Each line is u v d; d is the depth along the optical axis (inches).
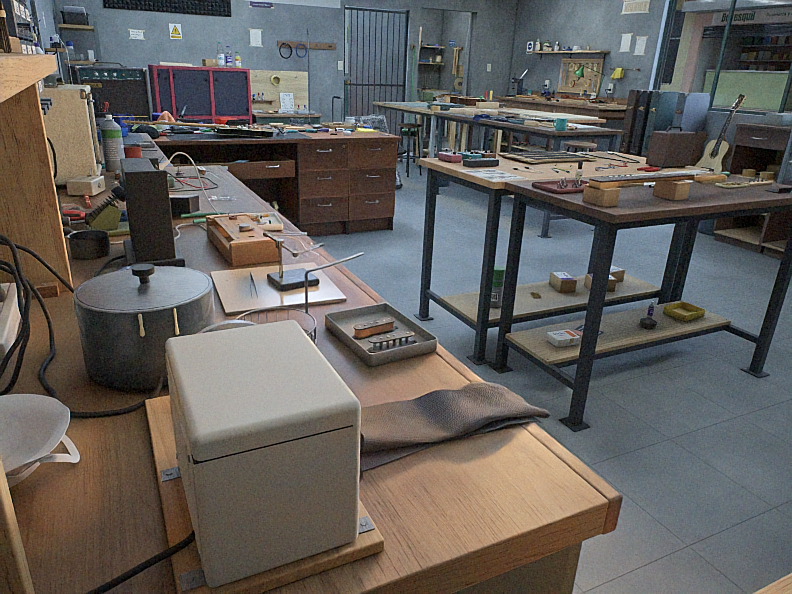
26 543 18.79
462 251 172.31
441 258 165.24
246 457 15.66
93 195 64.57
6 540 12.77
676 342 118.53
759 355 105.64
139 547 18.79
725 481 78.22
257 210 61.64
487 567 19.75
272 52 314.60
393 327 34.51
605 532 22.24
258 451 15.76
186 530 18.90
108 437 24.13
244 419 15.69
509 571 21.06
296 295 38.82
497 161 108.29
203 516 15.78
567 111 305.64
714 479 78.52
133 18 282.01
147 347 26.51
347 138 172.75
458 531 19.92
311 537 17.66
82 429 24.58
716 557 65.79
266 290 39.47
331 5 319.43
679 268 118.19
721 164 250.44
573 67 328.43
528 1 358.58
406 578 18.12
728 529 69.94
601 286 80.47
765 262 172.76
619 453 83.10
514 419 26.16
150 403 25.74
